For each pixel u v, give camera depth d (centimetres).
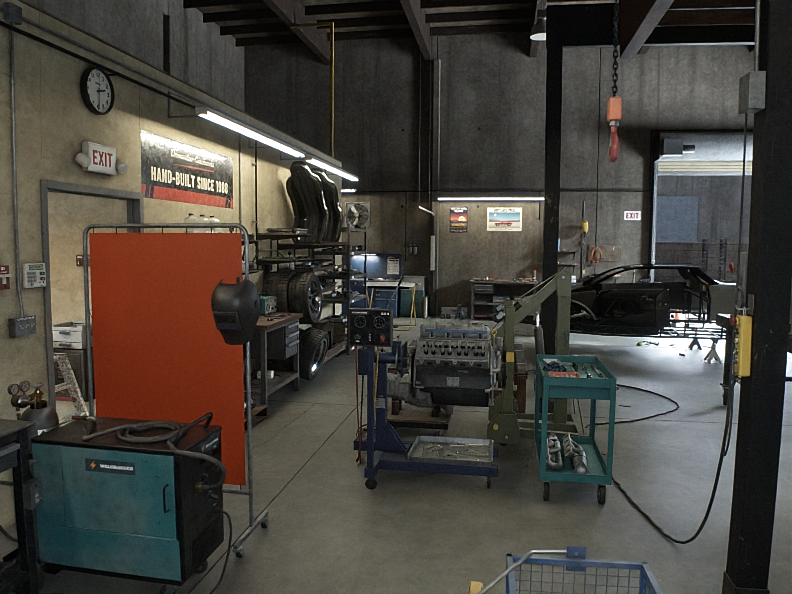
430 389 428.5
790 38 244.2
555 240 582.8
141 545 271.9
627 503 394.9
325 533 352.2
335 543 340.4
